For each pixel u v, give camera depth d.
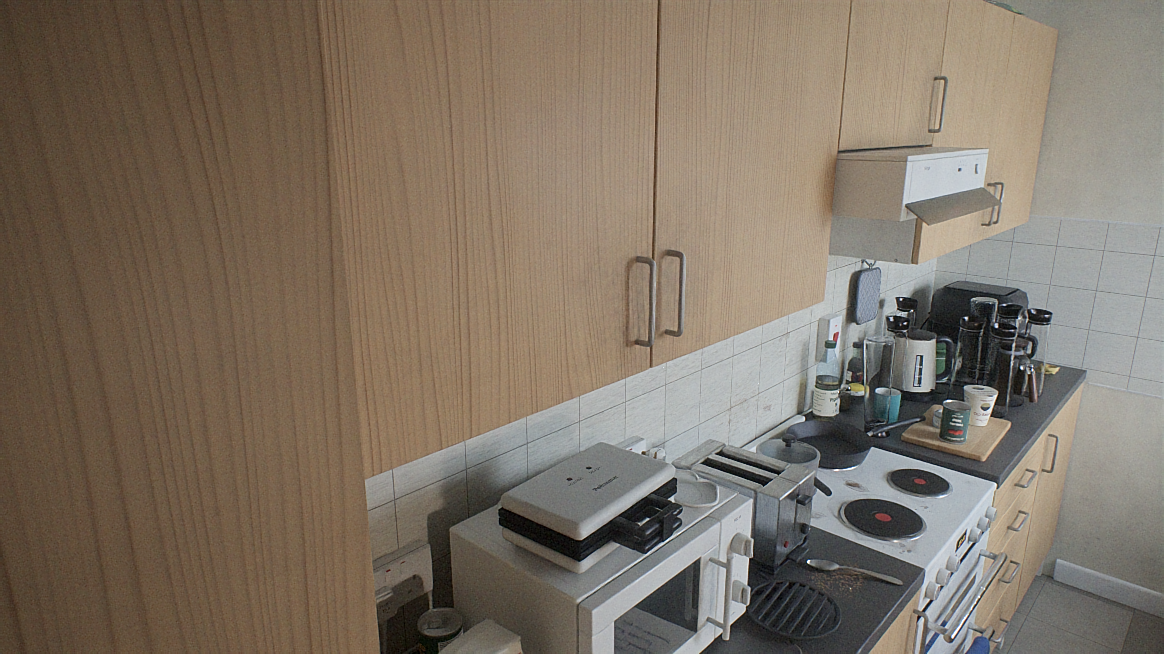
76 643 0.406
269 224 0.443
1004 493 2.093
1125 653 2.639
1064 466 2.881
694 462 1.657
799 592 1.500
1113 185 2.675
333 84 0.704
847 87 1.508
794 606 1.430
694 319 1.242
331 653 0.533
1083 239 2.770
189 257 0.413
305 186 0.456
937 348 2.701
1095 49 2.632
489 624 1.108
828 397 2.297
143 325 0.402
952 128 2.025
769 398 2.213
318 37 0.445
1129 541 2.864
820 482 1.727
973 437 2.189
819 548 1.654
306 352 0.476
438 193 0.815
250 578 0.476
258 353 0.453
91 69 0.364
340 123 0.716
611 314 1.076
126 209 0.386
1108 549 2.919
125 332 0.396
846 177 1.538
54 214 0.364
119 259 0.388
